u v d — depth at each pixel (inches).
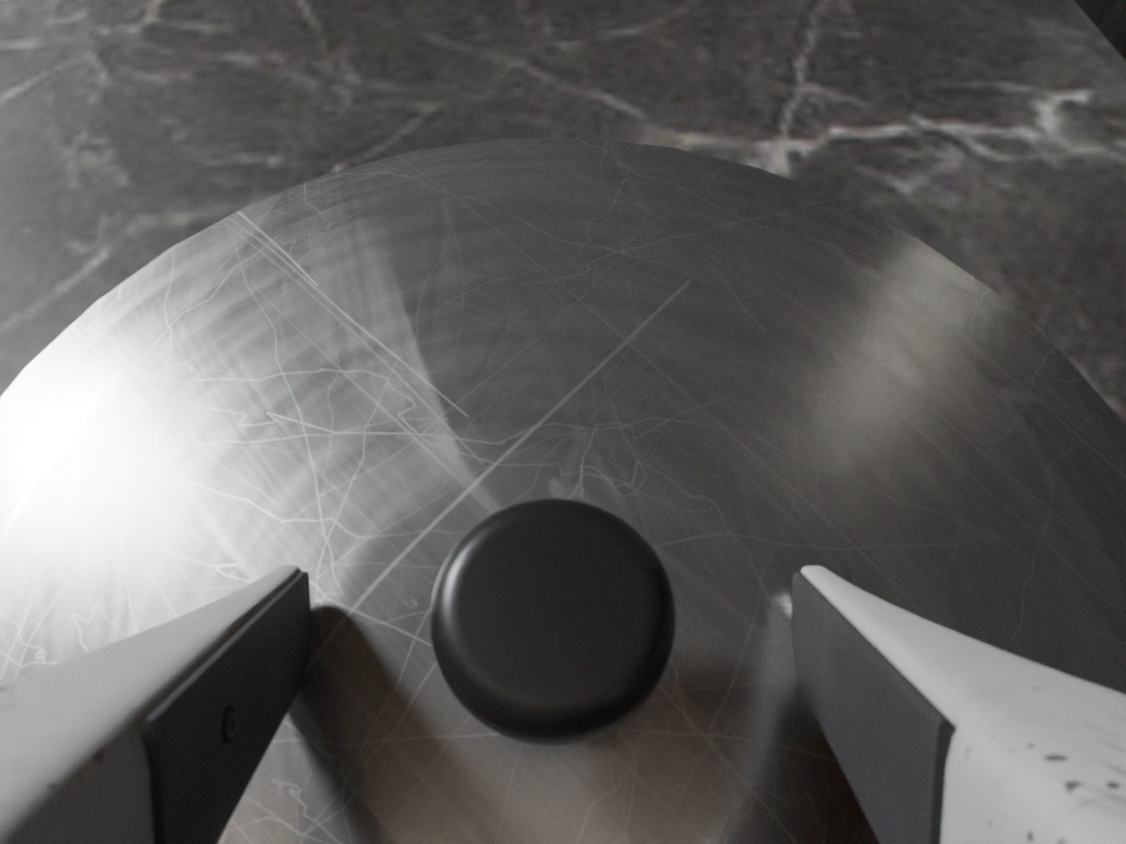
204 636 4.46
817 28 9.27
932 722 3.65
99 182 8.41
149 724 3.58
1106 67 9.09
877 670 4.29
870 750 4.36
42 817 2.92
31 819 2.88
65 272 7.99
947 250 8.14
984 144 8.65
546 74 8.98
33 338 7.72
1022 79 9.00
